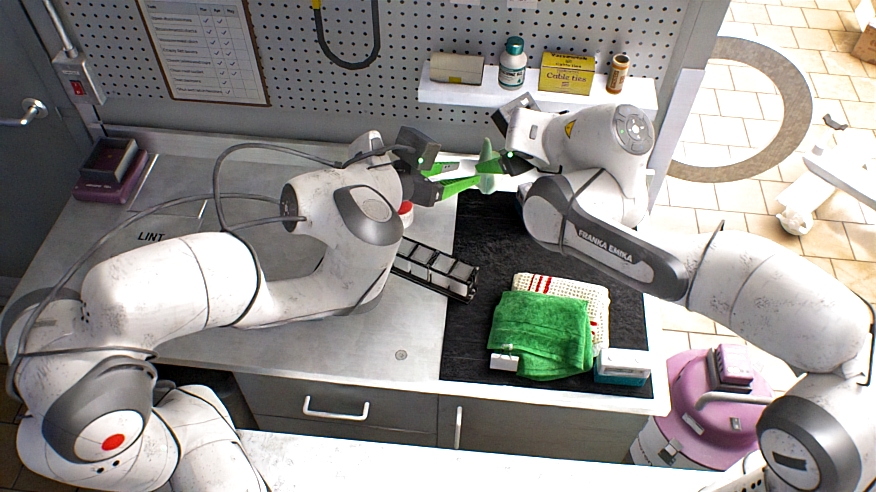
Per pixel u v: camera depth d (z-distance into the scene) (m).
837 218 2.750
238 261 0.758
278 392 1.432
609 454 1.502
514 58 1.247
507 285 1.415
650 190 1.600
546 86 1.288
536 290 1.345
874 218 2.753
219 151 1.620
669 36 1.252
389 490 1.299
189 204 1.550
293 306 0.892
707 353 1.767
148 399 0.698
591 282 1.423
